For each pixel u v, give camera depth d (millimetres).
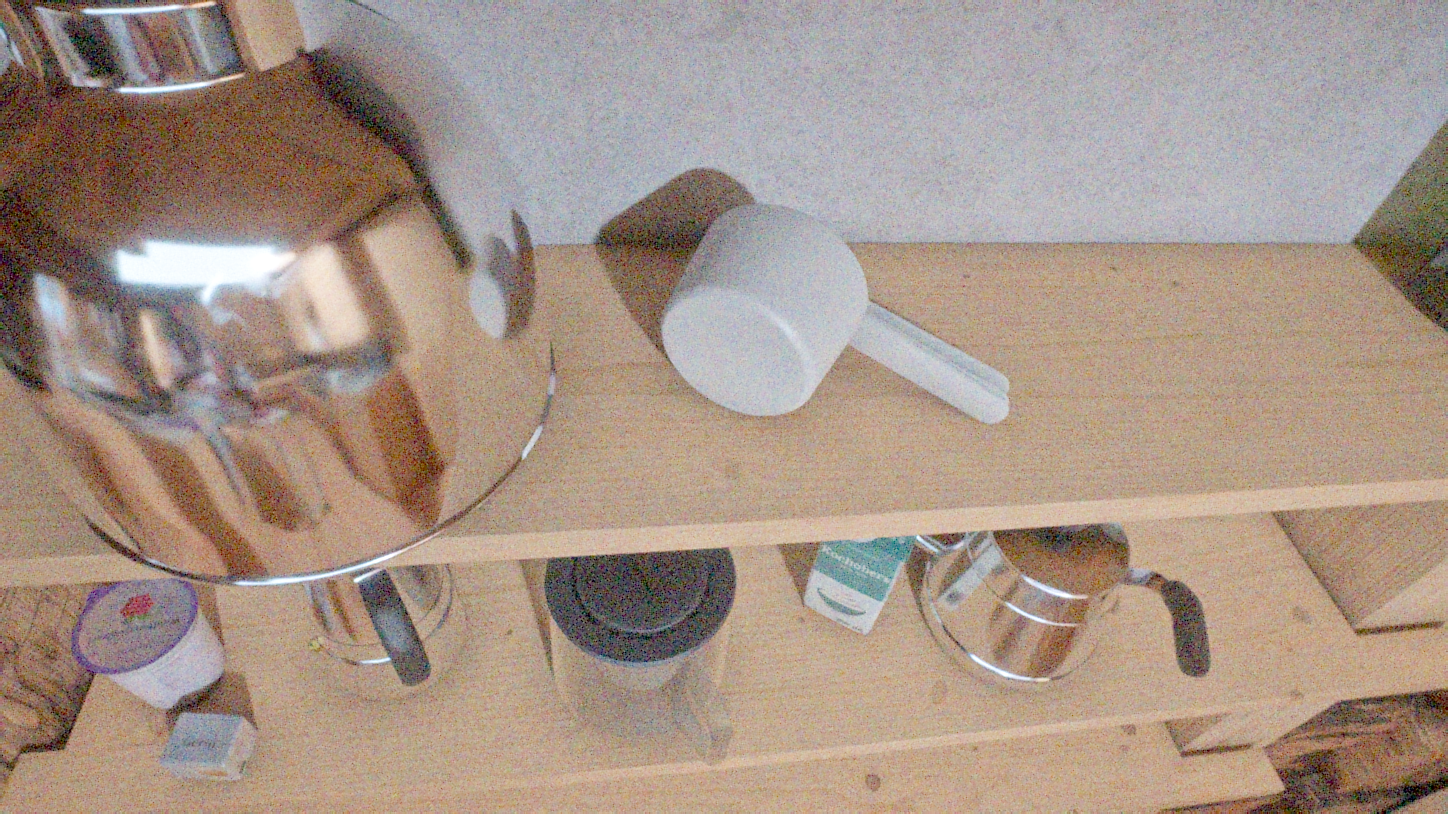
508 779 520
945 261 464
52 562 292
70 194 207
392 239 241
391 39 266
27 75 214
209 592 591
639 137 405
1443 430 401
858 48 384
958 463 359
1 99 216
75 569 297
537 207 428
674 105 394
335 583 451
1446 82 436
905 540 540
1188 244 500
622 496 332
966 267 462
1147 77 413
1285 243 512
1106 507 354
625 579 487
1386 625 659
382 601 437
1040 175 451
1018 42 391
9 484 311
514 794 776
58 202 207
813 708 569
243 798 498
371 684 524
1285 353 433
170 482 248
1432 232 521
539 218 433
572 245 446
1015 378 401
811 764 819
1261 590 667
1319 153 462
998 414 369
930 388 377
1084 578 529
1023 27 385
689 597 483
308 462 255
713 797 790
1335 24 402
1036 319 435
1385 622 653
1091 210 474
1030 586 533
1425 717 962
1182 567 677
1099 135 436
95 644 482
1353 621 651
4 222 209
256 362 229
